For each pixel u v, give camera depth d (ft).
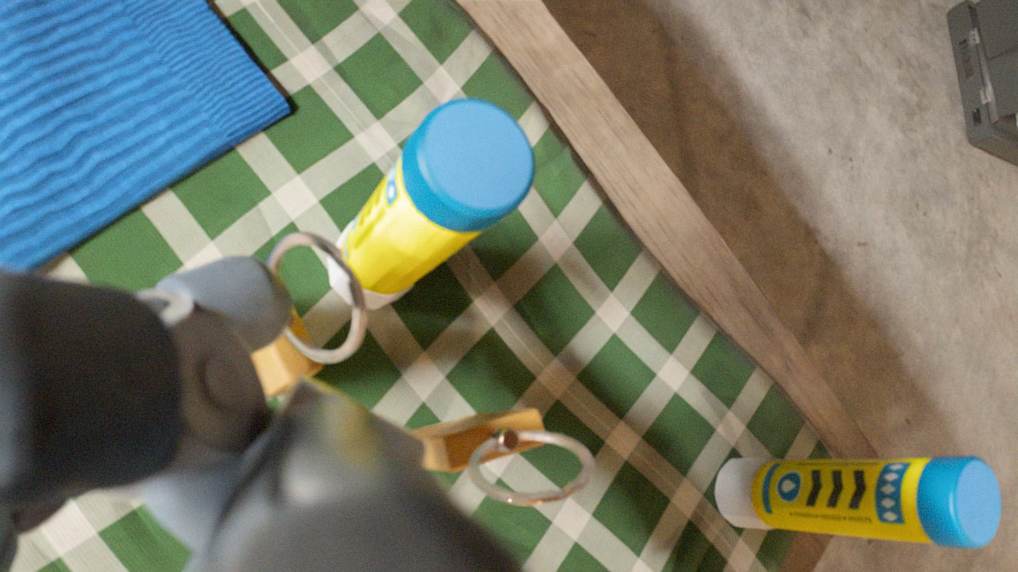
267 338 0.436
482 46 0.868
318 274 0.719
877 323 4.737
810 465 0.752
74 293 0.184
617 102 0.946
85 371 0.171
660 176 0.947
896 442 4.561
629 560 0.793
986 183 5.821
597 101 0.931
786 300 4.399
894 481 0.636
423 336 0.752
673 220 0.939
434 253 0.531
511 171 0.458
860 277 4.765
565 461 0.788
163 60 0.686
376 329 0.732
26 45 0.621
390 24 0.820
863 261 4.819
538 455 0.776
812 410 0.971
